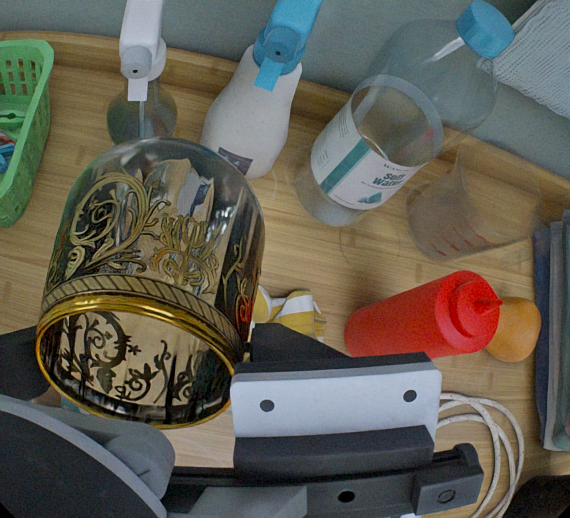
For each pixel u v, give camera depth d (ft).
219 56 1.425
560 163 1.639
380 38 1.244
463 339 0.959
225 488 0.280
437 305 0.966
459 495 0.269
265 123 1.192
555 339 1.501
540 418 1.541
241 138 1.259
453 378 1.505
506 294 1.649
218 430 1.275
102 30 1.319
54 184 1.321
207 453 1.249
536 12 0.960
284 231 1.478
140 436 0.248
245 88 1.090
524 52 0.948
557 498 1.141
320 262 1.483
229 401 0.500
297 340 0.479
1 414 0.208
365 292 1.498
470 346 0.961
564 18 0.770
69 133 1.372
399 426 0.310
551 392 1.473
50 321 0.410
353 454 0.285
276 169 1.525
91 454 0.218
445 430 1.451
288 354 0.440
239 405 0.305
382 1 1.101
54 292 0.431
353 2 1.126
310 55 1.369
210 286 0.465
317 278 1.468
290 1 0.725
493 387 1.539
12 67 1.161
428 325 0.990
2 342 0.460
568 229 1.552
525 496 1.357
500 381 1.553
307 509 0.286
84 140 1.380
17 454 0.180
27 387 0.473
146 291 0.418
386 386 0.304
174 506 0.285
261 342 0.477
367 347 1.299
